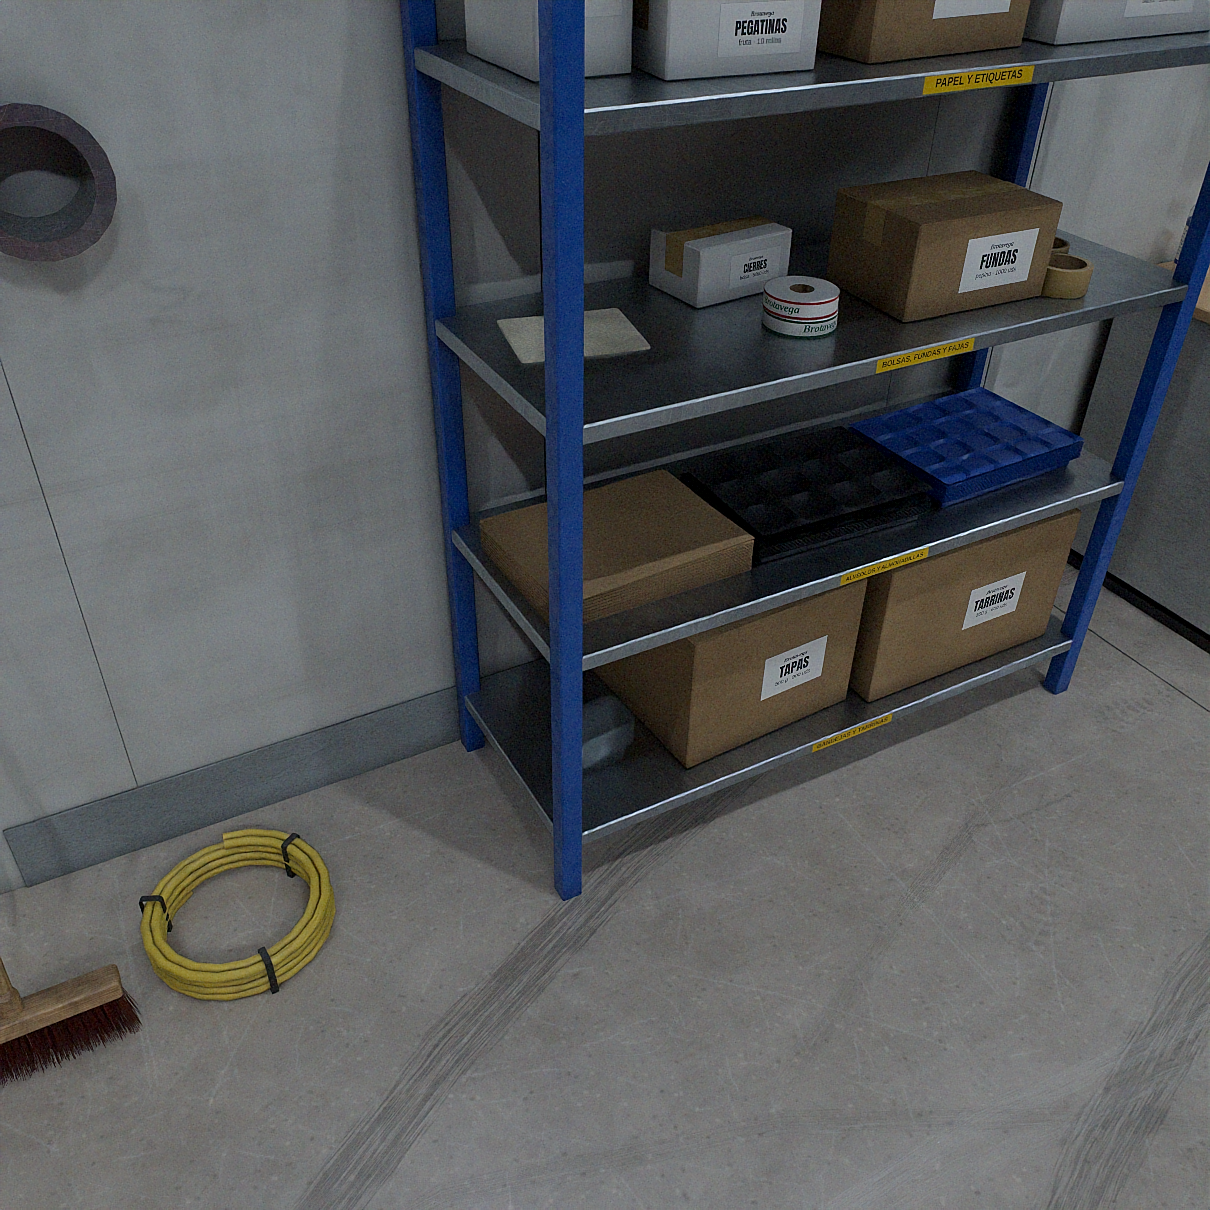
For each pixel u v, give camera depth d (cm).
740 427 233.5
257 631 202.6
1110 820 225.0
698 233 187.5
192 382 173.1
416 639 221.4
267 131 159.4
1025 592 235.1
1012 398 271.7
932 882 211.4
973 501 216.0
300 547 197.7
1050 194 241.5
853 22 152.3
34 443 166.5
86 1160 166.2
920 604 219.0
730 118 137.8
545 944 198.7
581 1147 169.0
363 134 166.0
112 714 197.1
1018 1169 167.3
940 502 213.4
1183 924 204.4
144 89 149.4
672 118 133.9
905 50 154.1
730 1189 164.2
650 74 144.7
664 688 209.7
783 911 205.4
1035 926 203.5
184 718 204.8
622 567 184.7
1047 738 244.5
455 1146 168.8
